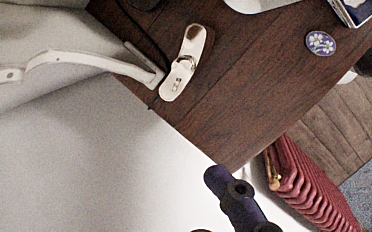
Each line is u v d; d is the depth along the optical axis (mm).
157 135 671
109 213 368
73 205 326
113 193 410
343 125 1249
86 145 450
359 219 1484
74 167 387
